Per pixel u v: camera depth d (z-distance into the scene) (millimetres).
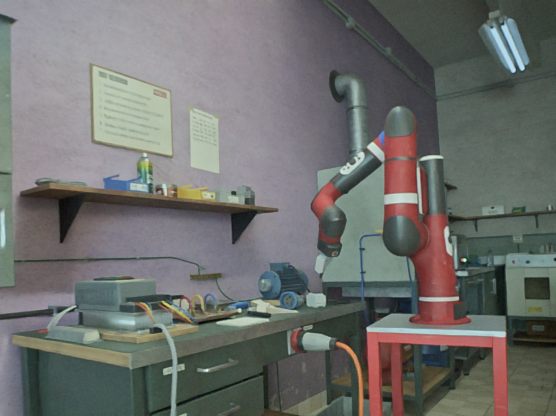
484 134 5285
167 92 2091
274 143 2765
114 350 1137
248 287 2507
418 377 2710
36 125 1607
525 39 4222
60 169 1674
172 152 2101
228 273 2382
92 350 1195
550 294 4359
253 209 2252
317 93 3217
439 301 1605
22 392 1528
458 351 3882
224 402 1359
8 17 1311
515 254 4674
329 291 3218
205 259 2253
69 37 1720
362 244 2930
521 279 4522
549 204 4876
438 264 1624
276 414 2348
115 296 1345
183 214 2150
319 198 1791
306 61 3119
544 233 4912
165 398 1183
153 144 2014
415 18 4395
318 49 3265
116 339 1273
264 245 2638
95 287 1410
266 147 2698
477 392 3186
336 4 3542
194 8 2269
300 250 2940
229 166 2426
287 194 2851
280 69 2858
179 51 2174
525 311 4501
